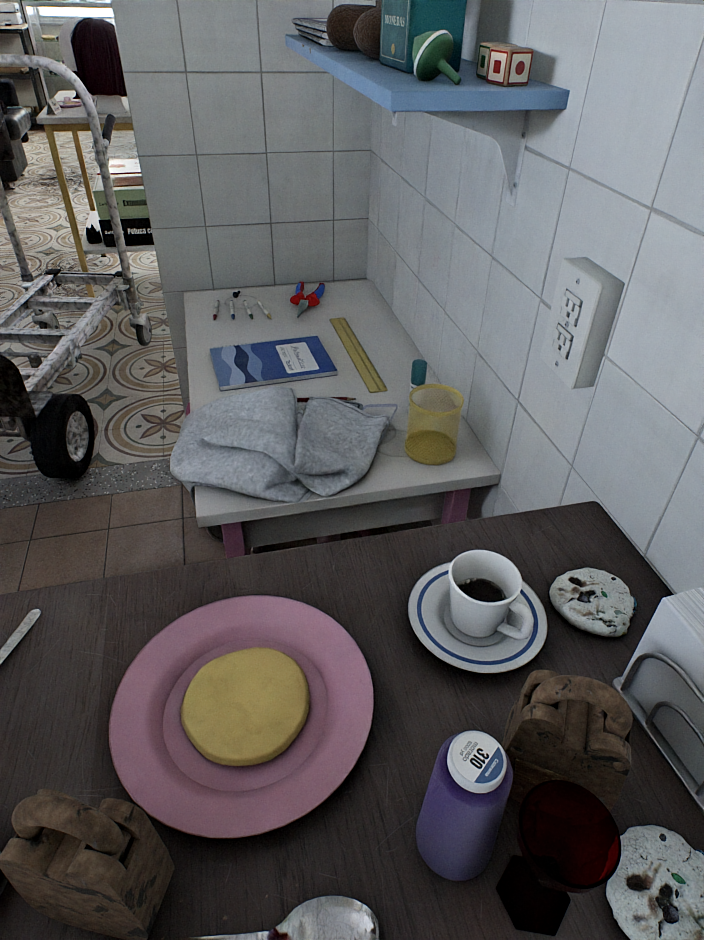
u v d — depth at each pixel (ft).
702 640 1.386
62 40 8.558
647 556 2.059
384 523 3.390
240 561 2.009
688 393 1.782
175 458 3.107
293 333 4.229
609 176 1.998
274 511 2.876
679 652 1.455
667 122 1.727
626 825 1.409
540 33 2.268
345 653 1.678
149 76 3.991
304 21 3.510
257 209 4.652
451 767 1.111
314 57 3.065
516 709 1.364
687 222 1.703
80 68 7.518
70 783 1.449
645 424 1.983
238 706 1.551
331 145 4.503
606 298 2.008
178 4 3.807
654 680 1.558
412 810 1.422
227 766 1.473
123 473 6.178
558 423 2.501
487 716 1.608
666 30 1.687
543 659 1.748
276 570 1.983
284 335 4.202
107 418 6.926
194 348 4.024
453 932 1.242
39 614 1.819
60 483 6.034
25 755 1.498
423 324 3.943
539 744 1.278
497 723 1.594
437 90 2.053
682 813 1.432
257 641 1.751
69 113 7.896
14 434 5.930
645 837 1.337
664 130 1.741
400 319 4.407
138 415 6.988
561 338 2.216
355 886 1.300
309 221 4.803
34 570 5.157
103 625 1.800
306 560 2.020
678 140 1.697
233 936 1.185
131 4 3.750
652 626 1.530
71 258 10.697
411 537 2.116
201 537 5.509
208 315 4.415
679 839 1.338
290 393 3.290
